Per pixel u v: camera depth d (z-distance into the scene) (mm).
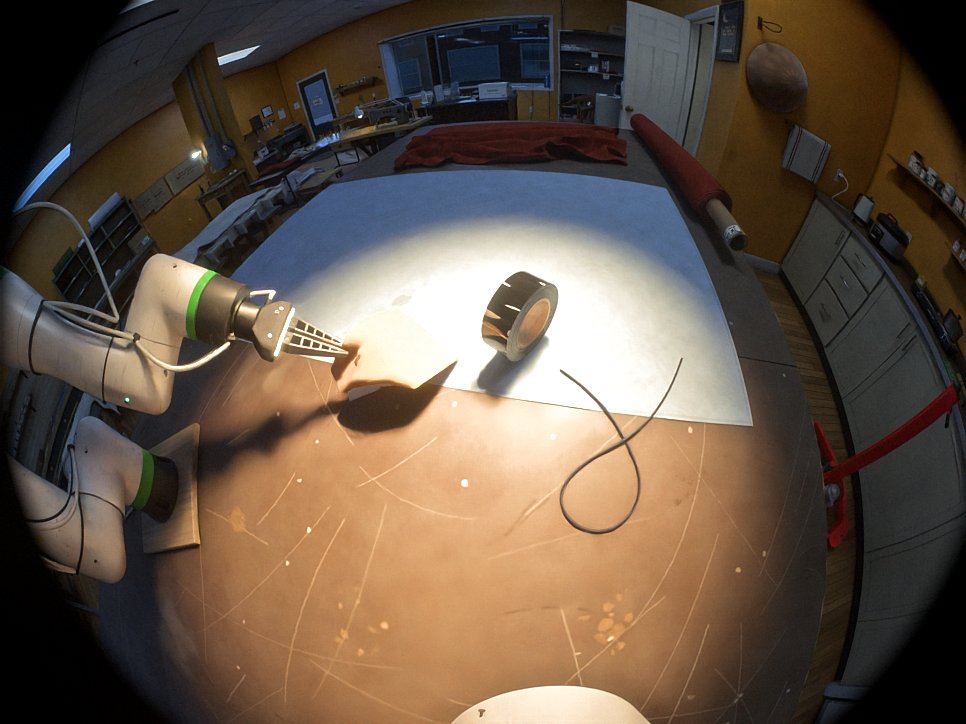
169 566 220
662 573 272
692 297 556
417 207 867
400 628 249
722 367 447
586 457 384
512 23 3300
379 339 415
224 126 2070
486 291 594
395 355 406
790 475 308
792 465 317
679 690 153
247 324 308
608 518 329
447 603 274
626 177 966
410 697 182
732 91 1051
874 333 793
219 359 541
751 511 294
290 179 3327
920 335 416
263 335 319
